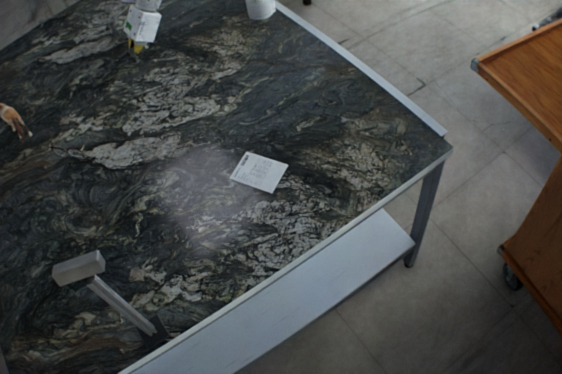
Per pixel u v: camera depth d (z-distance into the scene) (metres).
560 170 1.092
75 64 1.591
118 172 1.257
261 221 1.110
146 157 1.272
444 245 1.798
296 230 1.084
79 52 1.633
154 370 1.444
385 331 1.645
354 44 2.528
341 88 1.316
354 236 1.624
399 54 2.441
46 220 1.203
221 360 1.441
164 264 1.080
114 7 1.783
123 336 0.990
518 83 1.191
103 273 1.087
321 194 1.129
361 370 1.578
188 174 1.217
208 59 1.470
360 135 1.212
